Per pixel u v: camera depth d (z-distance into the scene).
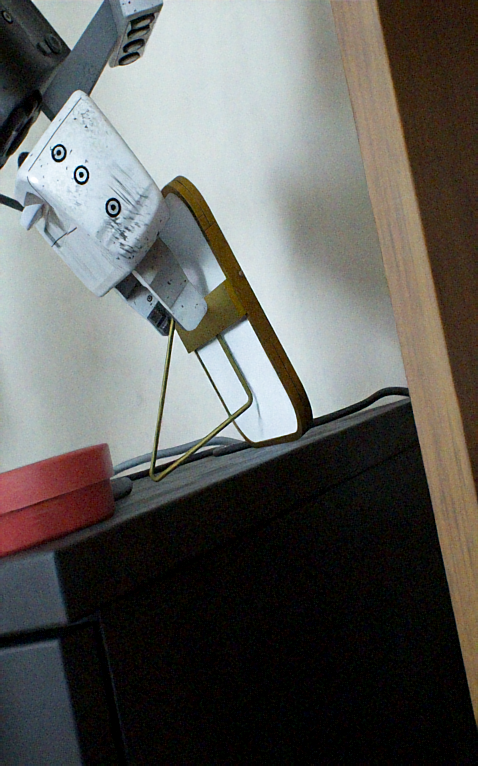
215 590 0.386
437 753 0.523
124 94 0.814
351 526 0.488
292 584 0.434
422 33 0.352
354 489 0.498
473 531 0.319
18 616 0.325
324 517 0.467
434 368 0.321
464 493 0.319
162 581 0.360
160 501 0.378
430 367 0.322
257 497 0.414
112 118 0.824
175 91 0.781
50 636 0.325
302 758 0.416
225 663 0.383
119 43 0.563
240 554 0.405
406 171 0.320
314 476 0.457
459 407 0.318
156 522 0.356
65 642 0.317
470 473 0.317
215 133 0.762
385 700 0.486
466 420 0.320
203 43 0.760
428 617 0.544
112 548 0.334
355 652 0.469
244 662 0.394
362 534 0.496
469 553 0.321
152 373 0.827
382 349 0.693
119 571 0.335
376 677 0.482
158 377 0.824
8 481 0.346
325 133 0.703
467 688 0.571
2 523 0.348
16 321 0.924
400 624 0.514
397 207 0.323
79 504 0.359
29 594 0.321
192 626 0.370
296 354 0.738
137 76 0.803
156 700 0.346
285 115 0.722
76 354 0.880
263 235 0.745
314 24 0.699
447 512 0.324
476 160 0.378
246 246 0.755
